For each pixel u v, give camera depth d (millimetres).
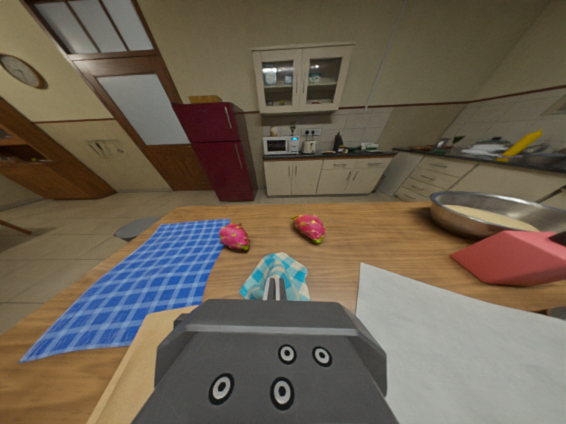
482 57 1334
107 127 1843
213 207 564
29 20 1202
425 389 150
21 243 1447
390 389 151
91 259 1219
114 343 196
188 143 1993
